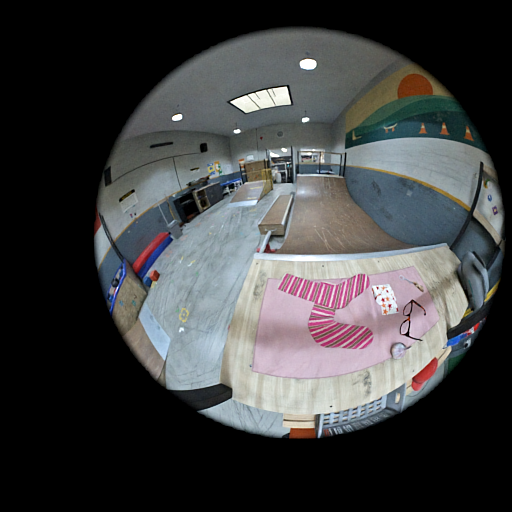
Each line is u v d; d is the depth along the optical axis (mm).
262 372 106
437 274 239
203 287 863
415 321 142
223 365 90
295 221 1874
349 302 275
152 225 1104
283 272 391
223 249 1429
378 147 1308
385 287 280
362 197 2324
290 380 93
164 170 1153
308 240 1302
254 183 3783
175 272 910
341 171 3570
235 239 1637
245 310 259
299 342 190
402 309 202
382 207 1599
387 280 315
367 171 1914
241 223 2081
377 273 351
